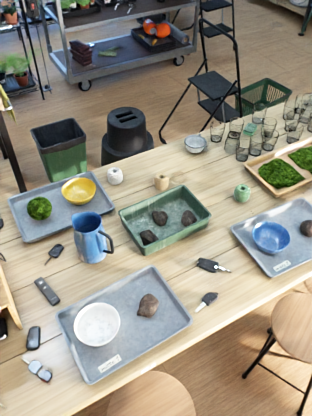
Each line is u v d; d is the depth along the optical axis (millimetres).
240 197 1625
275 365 1939
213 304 1322
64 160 2581
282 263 1438
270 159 1843
